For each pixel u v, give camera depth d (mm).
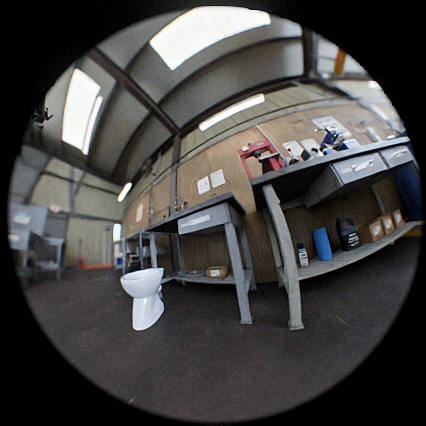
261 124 1234
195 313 575
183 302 748
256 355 186
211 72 1249
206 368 155
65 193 1631
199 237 1370
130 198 4253
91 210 2699
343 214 586
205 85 1587
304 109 834
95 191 2933
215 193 1386
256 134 1247
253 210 1091
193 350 249
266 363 138
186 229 740
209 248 1263
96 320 259
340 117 545
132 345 204
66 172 1601
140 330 331
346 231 422
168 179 2109
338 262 360
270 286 767
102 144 2152
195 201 1537
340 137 292
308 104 971
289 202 832
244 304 453
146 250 1209
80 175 2228
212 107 2225
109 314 379
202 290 998
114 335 219
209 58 887
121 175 3961
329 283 415
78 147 1614
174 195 1798
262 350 203
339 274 425
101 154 2476
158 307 563
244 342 272
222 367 157
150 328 370
